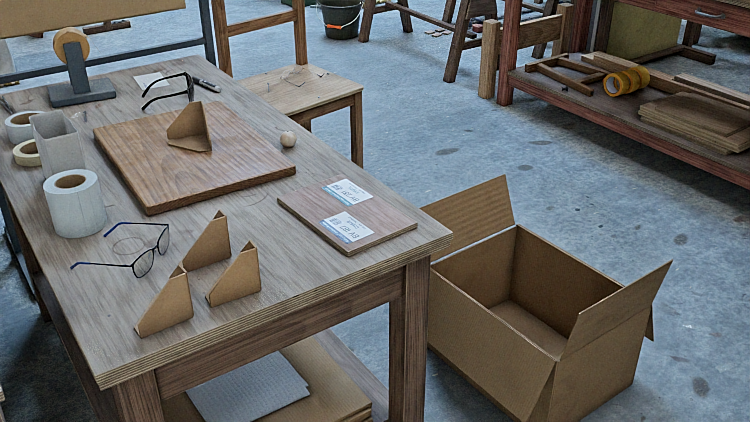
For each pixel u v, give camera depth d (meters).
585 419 1.980
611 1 3.913
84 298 1.247
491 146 3.441
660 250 2.681
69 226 1.396
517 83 3.729
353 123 3.008
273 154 1.663
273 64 4.439
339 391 1.728
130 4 2.375
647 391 2.068
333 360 1.820
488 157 3.342
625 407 2.017
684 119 3.048
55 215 1.390
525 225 2.835
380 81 4.182
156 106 1.973
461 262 2.185
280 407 1.679
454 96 3.980
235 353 1.284
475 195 2.185
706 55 4.386
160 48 2.622
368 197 1.515
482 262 2.251
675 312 2.372
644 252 2.670
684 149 3.013
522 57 4.525
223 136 1.748
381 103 3.901
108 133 1.766
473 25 4.977
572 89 3.528
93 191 1.396
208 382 1.743
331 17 4.756
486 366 1.897
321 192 1.536
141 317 1.196
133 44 4.787
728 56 4.521
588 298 2.124
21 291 2.487
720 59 4.474
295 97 2.832
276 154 1.663
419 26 5.097
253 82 2.974
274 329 1.314
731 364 2.161
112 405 1.767
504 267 2.337
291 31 5.013
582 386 1.893
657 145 3.119
